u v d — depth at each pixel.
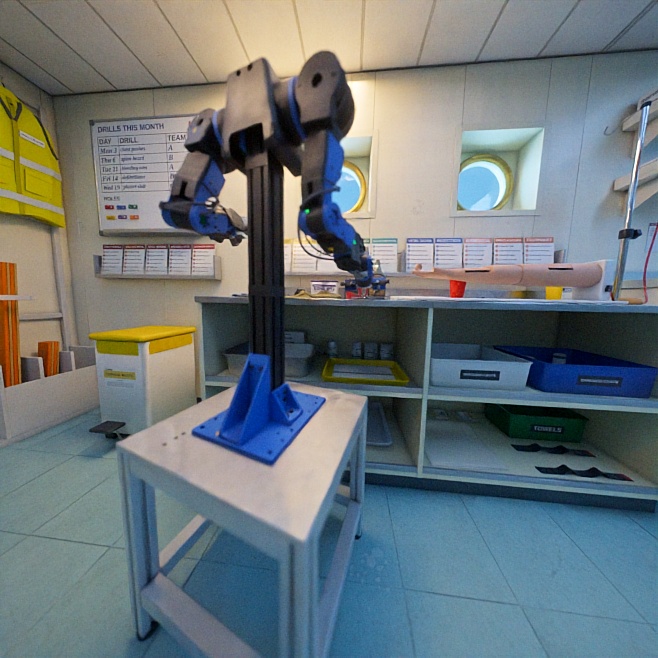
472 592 0.526
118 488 0.789
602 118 1.010
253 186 0.436
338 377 0.788
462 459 0.830
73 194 1.307
